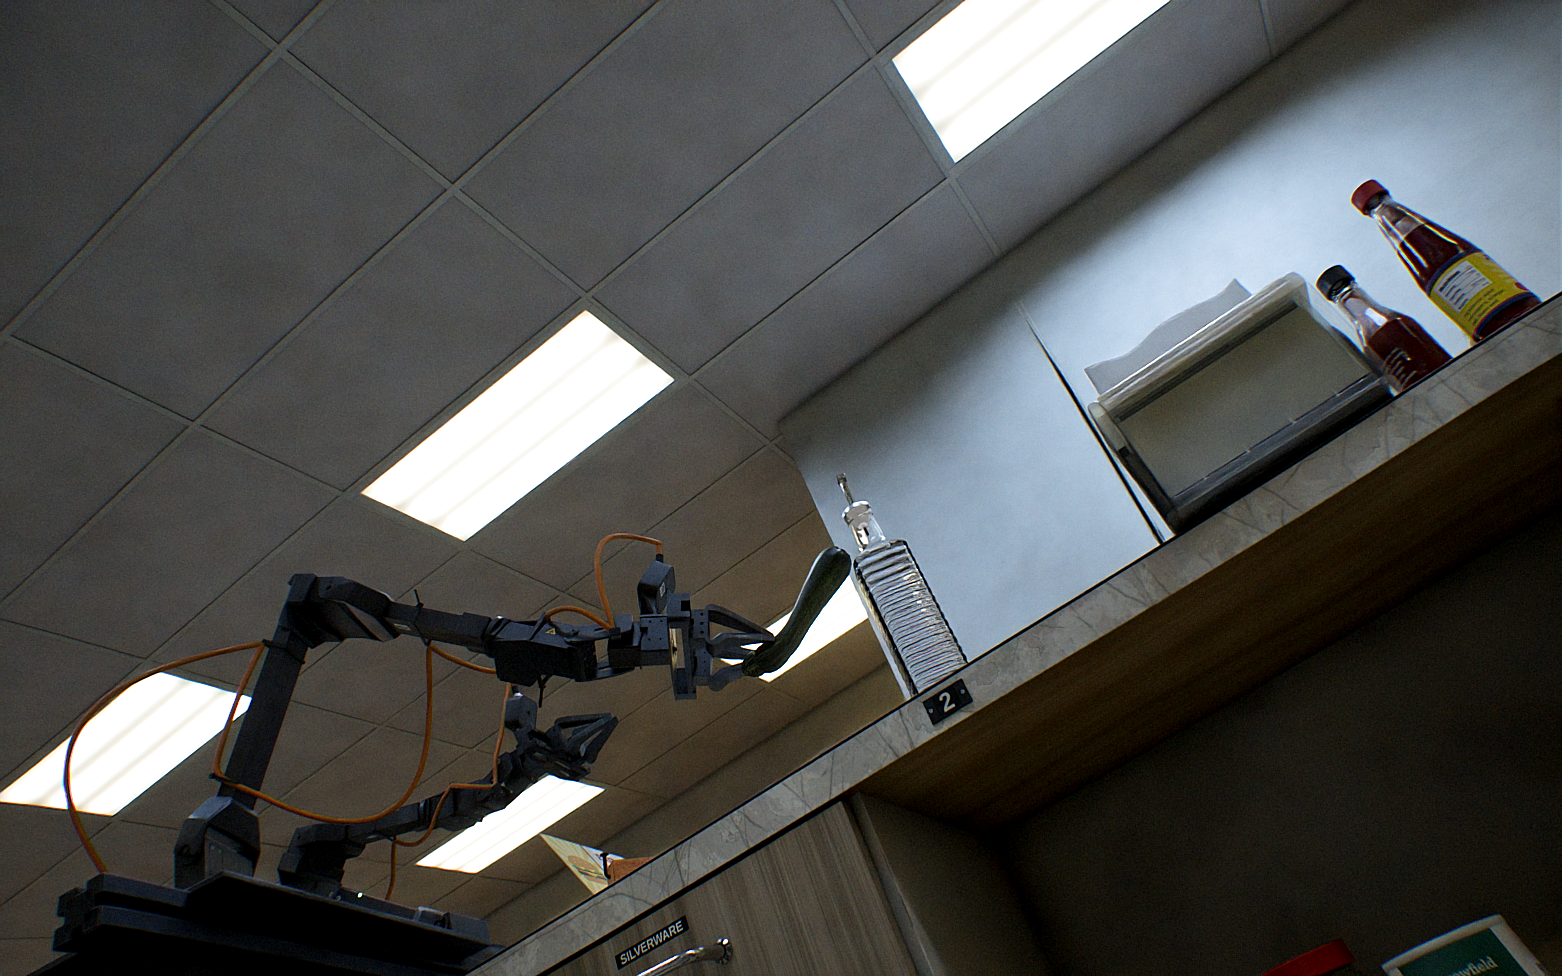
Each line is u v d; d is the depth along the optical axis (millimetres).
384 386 3587
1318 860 994
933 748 898
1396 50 3575
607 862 1133
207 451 3534
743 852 927
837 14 3111
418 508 4094
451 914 1387
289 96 2747
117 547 3712
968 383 3992
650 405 4084
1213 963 1008
